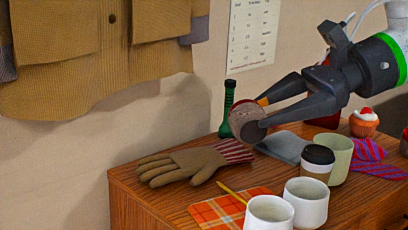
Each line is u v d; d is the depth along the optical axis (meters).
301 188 0.918
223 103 1.243
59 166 0.979
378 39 0.829
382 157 1.133
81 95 0.801
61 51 0.742
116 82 0.878
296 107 0.785
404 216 1.130
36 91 0.769
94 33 0.778
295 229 0.873
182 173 0.995
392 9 0.829
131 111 1.052
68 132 0.965
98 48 0.816
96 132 1.010
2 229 0.943
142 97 1.058
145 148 1.118
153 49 0.892
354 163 1.103
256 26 1.217
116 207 1.054
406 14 0.812
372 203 0.966
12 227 0.957
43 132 0.927
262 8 1.208
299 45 1.370
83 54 0.774
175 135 1.168
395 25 0.839
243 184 1.008
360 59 0.817
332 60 0.831
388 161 1.127
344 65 0.825
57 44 0.734
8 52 0.729
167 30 0.875
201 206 0.924
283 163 1.096
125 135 1.065
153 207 0.922
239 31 1.182
